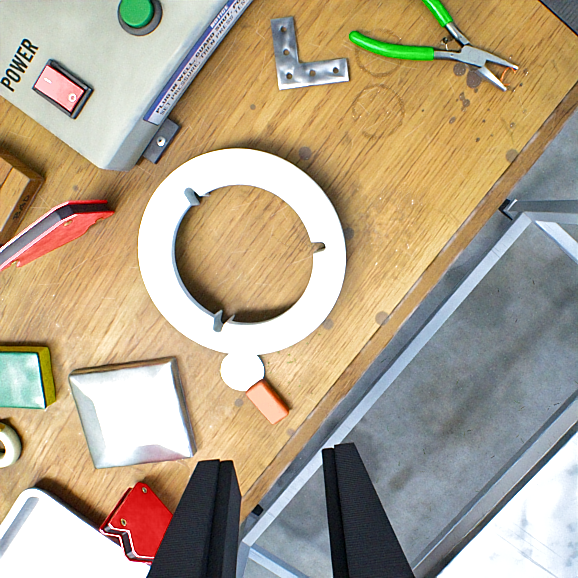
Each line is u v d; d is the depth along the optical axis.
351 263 0.493
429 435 1.530
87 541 0.555
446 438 1.535
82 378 0.495
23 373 0.482
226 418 0.528
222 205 0.473
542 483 0.542
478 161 0.474
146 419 0.502
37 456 0.530
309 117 0.457
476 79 0.454
